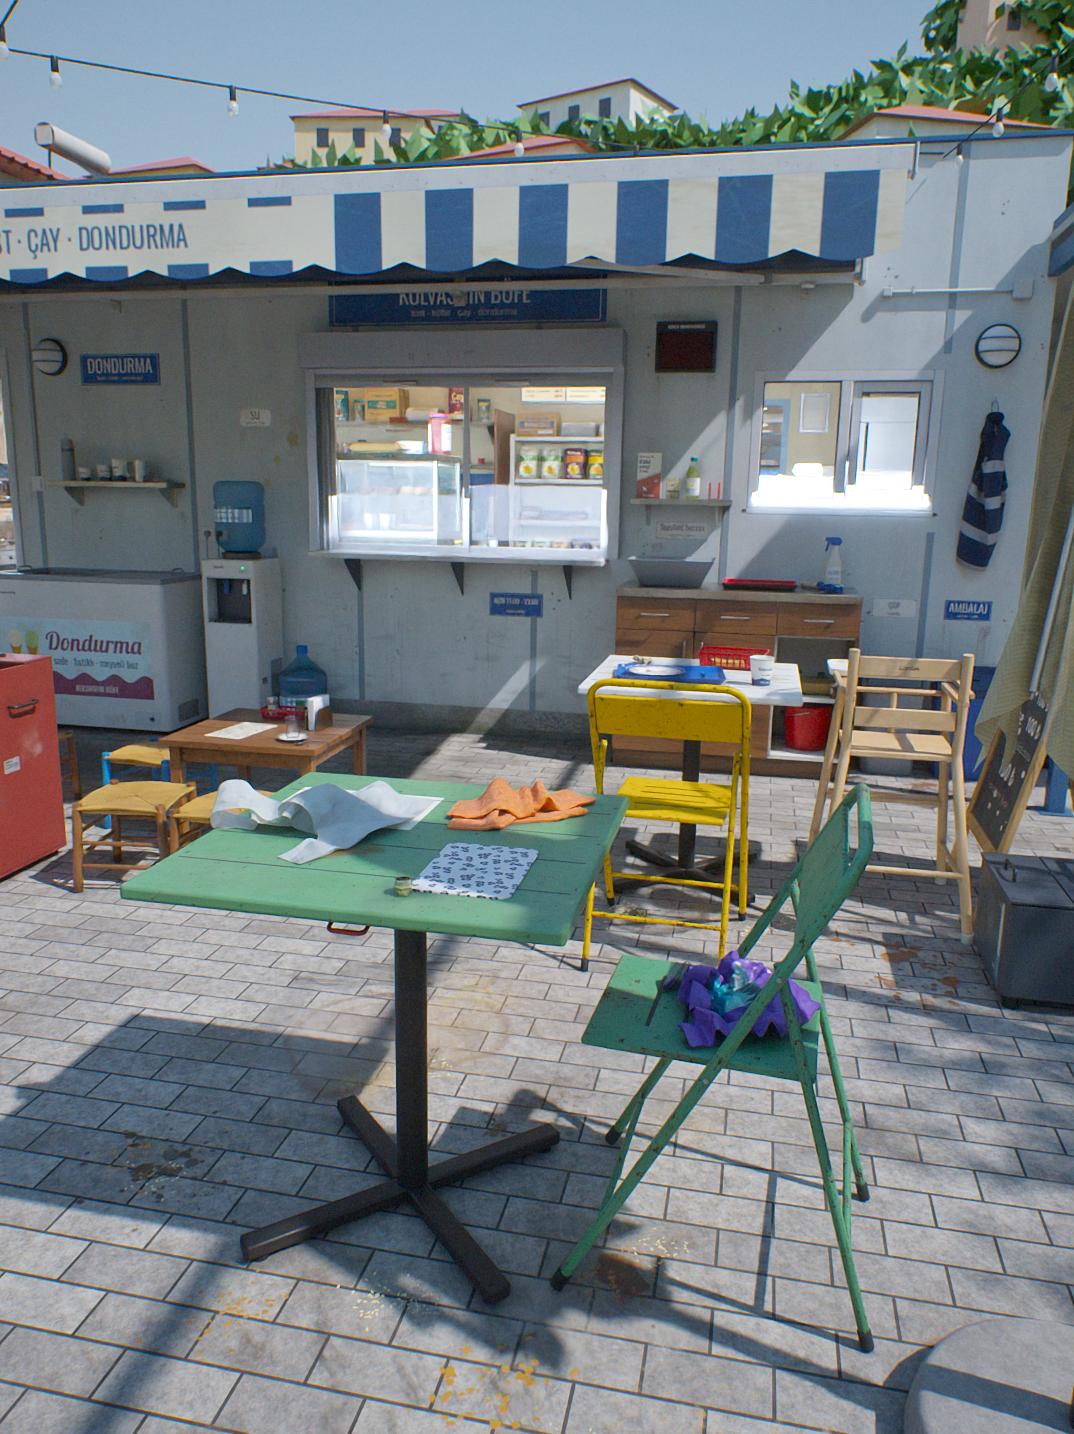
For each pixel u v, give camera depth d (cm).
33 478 615.7
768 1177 209.4
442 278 542.5
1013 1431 143.4
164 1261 183.8
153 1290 177.1
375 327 555.4
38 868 371.4
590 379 528.1
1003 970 278.3
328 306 558.5
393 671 592.3
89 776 490.4
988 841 343.2
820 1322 172.7
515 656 575.1
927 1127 227.0
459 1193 203.0
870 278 499.7
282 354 569.2
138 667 561.4
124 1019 267.1
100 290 584.3
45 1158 211.4
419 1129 195.9
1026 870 295.5
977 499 504.1
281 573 595.0
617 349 514.9
